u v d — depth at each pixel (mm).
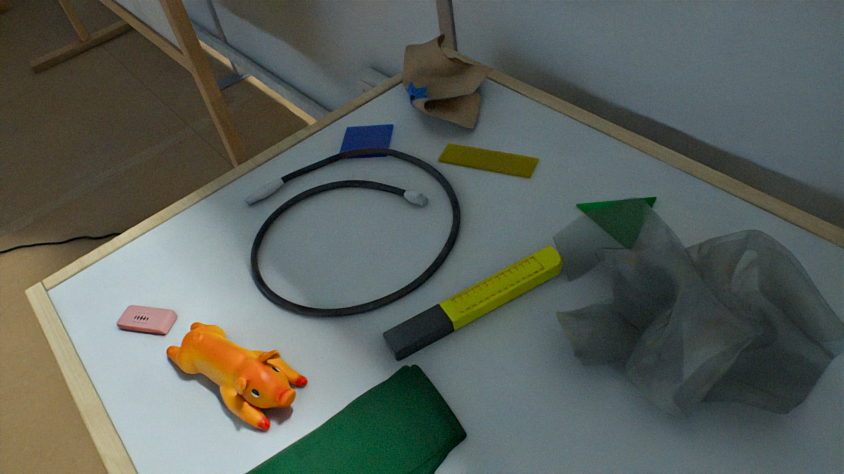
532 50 862
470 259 615
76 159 1814
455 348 546
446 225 653
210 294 637
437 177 698
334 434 498
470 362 534
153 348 599
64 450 1139
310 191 715
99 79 2143
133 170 1728
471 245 628
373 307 586
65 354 608
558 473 457
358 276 623
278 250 666
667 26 673
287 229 687
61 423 1182
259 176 761
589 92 821
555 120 746
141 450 524
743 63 627
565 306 559
